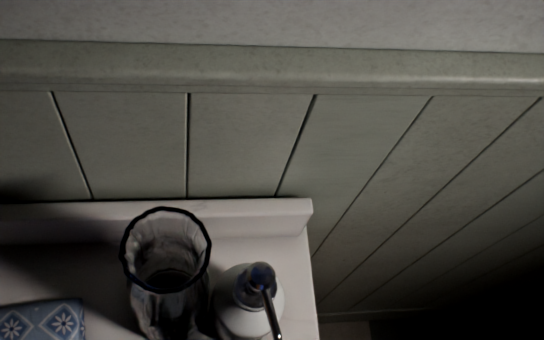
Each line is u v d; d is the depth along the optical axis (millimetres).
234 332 505
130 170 503
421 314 1398
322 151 500
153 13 337
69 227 546
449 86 389
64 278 578
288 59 369
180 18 343
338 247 793
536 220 752
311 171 538
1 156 459
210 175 528
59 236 568
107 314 569
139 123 428
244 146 479
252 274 439
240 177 538
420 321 1441
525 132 500
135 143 457
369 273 957
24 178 500
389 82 379
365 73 374
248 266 482
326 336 1388
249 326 500
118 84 355
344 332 1399
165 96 396
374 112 442
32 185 515
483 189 625
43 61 340
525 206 692
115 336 561
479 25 374
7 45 341
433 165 551
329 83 373
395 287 1084
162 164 497
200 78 356
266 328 507
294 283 612
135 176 516
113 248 599
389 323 1426
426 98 429
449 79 384
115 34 351
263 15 346
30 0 318
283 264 619
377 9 350
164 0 327
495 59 396
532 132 501
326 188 582
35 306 548
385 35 375
